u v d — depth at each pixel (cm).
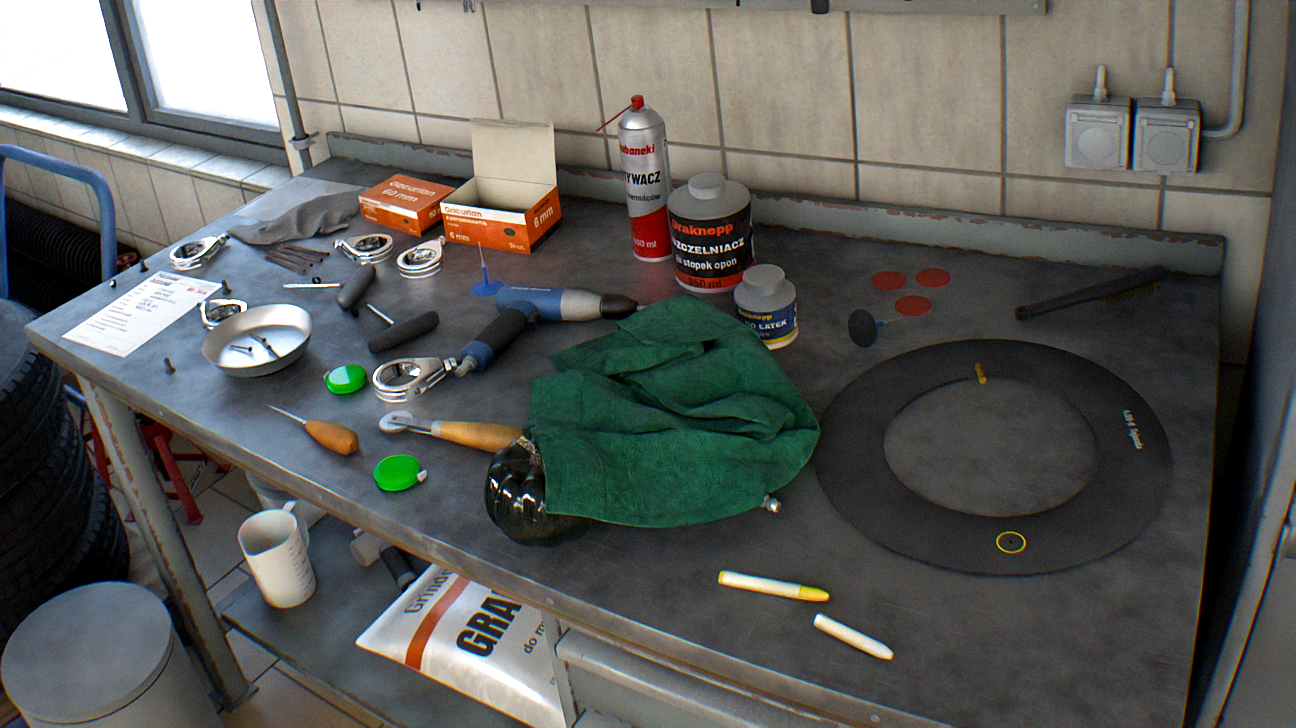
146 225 255.5
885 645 66.2
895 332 106.1
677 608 74.7
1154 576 64.5
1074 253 109.8
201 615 154.4
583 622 78.0
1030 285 108.4
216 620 156.9
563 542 83.3
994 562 70.6
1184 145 96.4
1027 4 107.1
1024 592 67.3
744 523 82.9
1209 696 73.4
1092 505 73.2
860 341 105.0
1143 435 79.2
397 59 176.1
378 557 165.6
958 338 102.3
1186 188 102.4
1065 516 73.0
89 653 126.3
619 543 83.4
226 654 158.2
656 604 75.5
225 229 164.9
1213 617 83.1
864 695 62.2
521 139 149.2
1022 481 79.2
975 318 105.0
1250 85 95.1
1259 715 70.3
